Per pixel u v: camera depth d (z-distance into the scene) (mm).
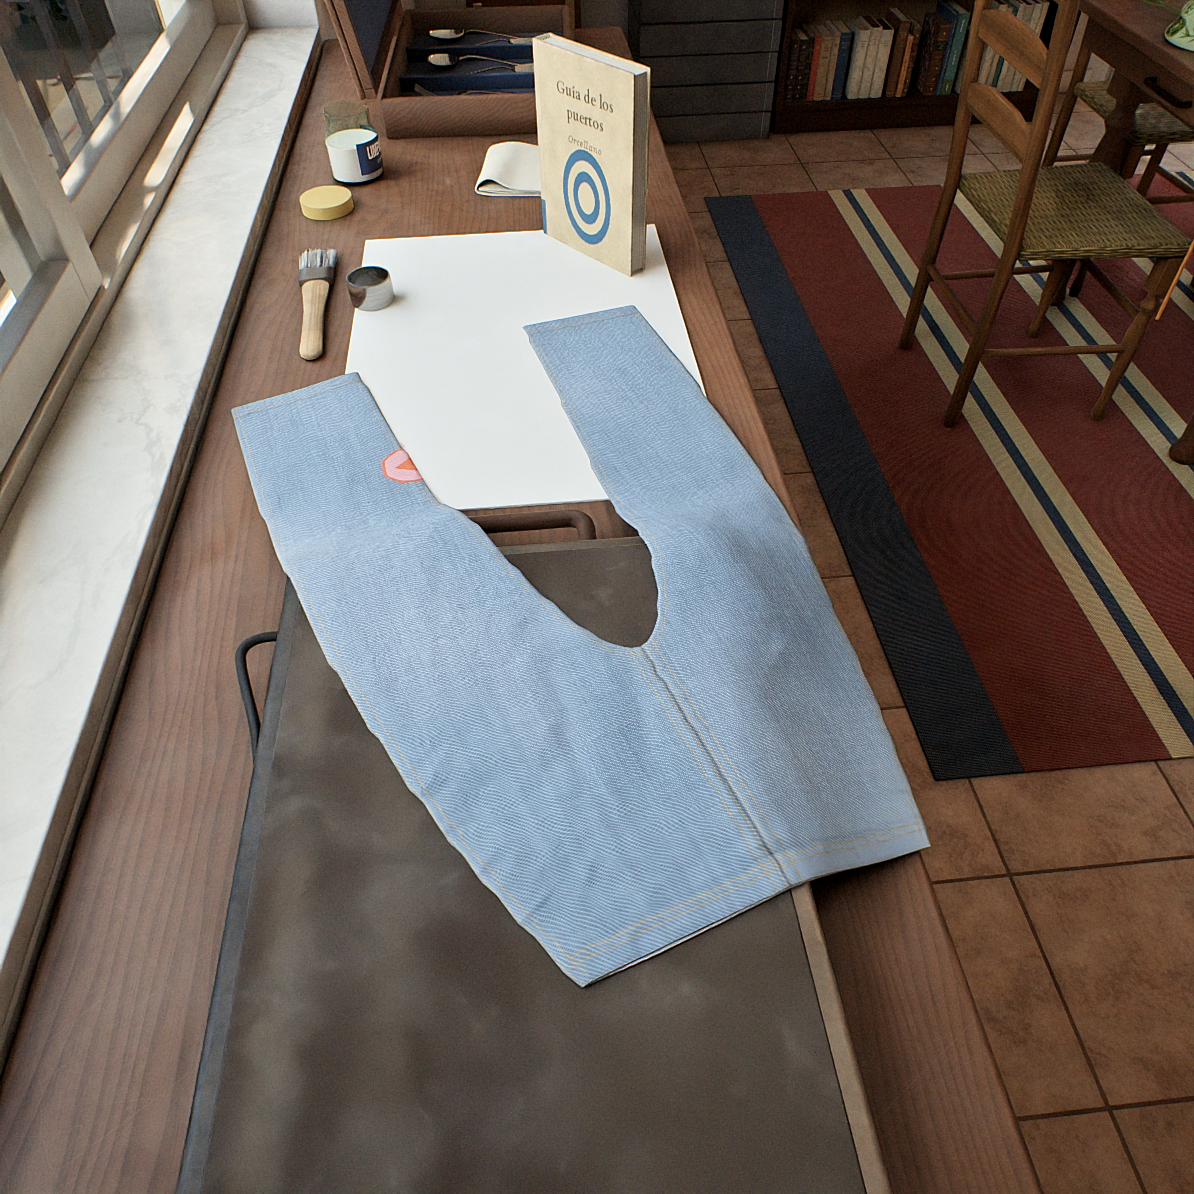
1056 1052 1303
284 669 588
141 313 921
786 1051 428
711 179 3250
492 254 1034
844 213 3053
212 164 1162
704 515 703
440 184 1163
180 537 730
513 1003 444
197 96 1281
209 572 703
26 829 536
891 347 2510
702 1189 391
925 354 2486
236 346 916
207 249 1011
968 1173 432
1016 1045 1310
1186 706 1698
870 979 493
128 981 496
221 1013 446
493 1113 412
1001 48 1846
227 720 611
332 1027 437
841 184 3213
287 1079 422
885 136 3492
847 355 2486
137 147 1126
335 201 1099
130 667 645
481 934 467
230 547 722
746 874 484
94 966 501
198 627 666
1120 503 2075
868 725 599
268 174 1142
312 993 448
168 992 492
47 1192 430
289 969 456
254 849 504
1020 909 1445
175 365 858
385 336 921
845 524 2036
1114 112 2284
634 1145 403
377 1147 403
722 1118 409
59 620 645
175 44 1287
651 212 1105
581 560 647
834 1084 418
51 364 815
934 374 2422
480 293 976
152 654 649
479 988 449
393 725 550
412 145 1247
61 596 661
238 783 578
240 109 1287
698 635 594
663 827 503
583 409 831
